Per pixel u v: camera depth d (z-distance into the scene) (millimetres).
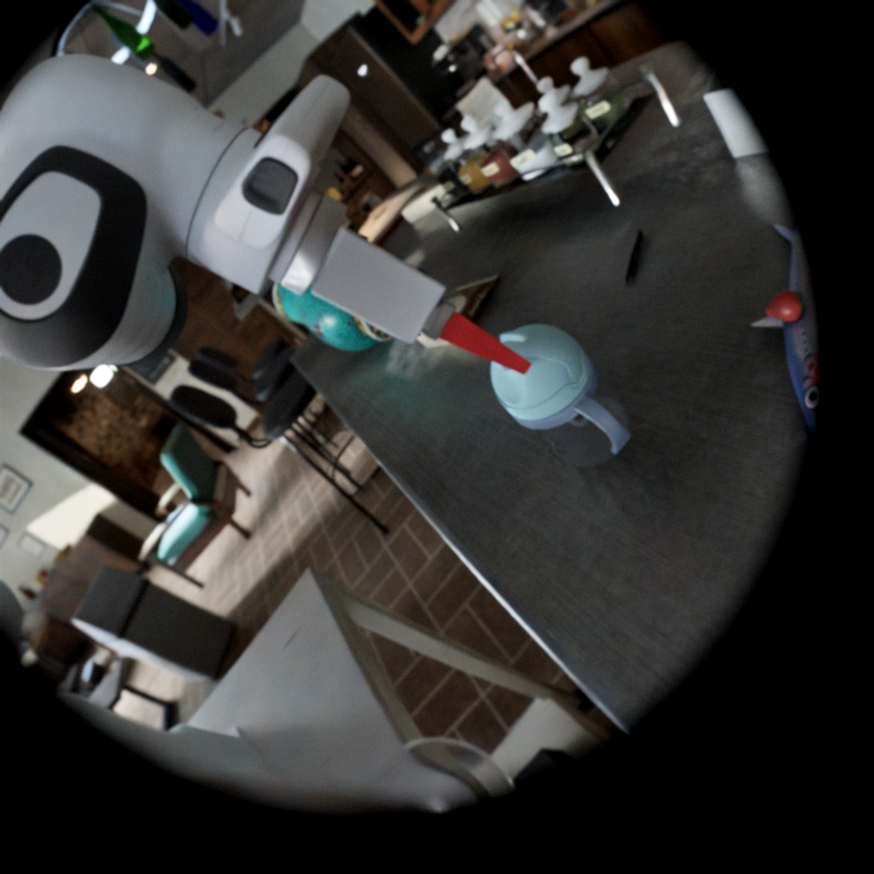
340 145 4525
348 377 886
